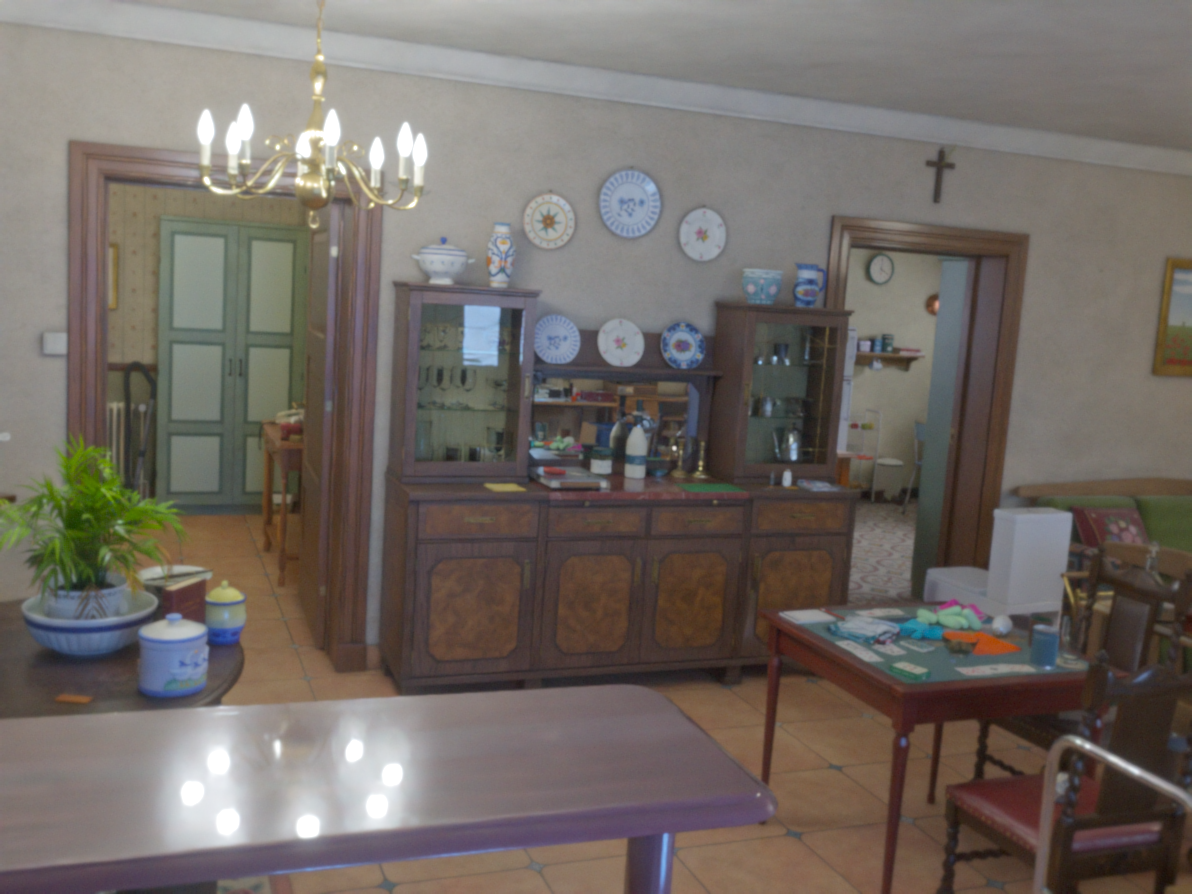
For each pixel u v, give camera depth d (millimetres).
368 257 4886
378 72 4809
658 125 5284
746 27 4124
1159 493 6584
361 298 4902
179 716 1545
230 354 7996
